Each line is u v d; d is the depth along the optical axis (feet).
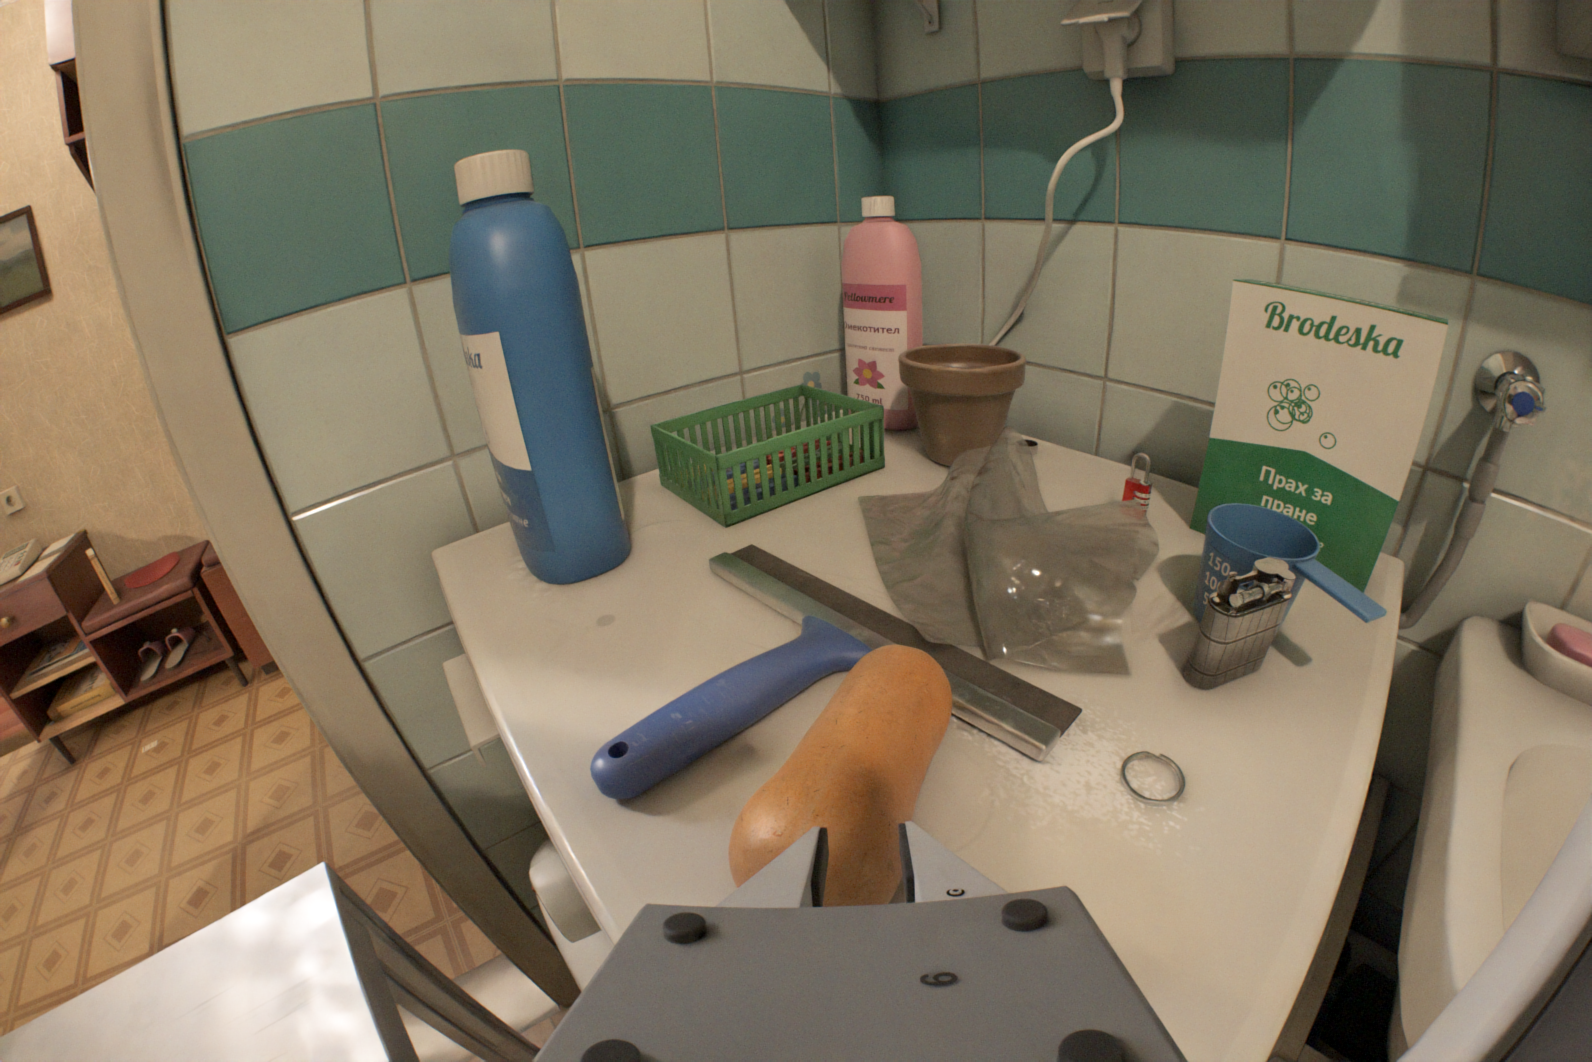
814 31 1.711
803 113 1.824
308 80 0.936
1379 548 0.951
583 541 1.295
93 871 2.720
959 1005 0.169
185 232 0.879
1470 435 0.962
